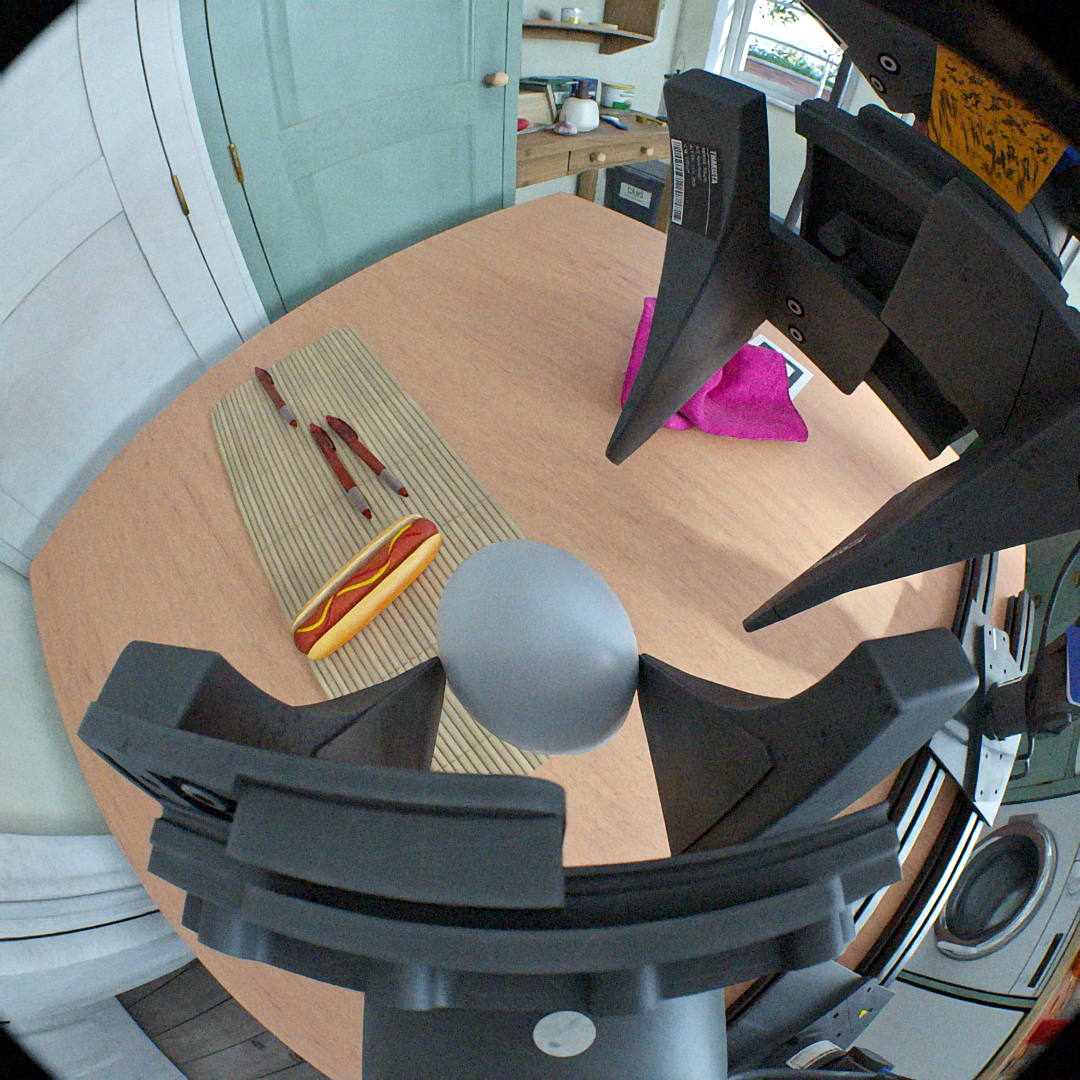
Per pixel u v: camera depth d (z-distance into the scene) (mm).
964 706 288
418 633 350
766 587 383
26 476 344
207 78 194
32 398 299
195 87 193
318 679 329
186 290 432
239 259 470
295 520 384
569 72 986
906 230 59
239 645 337
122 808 253
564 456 429
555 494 411
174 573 359
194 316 474
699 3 706
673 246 91
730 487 425
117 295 341
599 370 480
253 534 376
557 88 916
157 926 301
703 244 84
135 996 452
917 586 392
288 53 242
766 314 130
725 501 418
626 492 416
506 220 635
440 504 397
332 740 70
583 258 586
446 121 524
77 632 319
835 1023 152
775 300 118
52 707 333
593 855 288
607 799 307
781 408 444
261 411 437
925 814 252
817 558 399
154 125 192
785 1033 164
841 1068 78
